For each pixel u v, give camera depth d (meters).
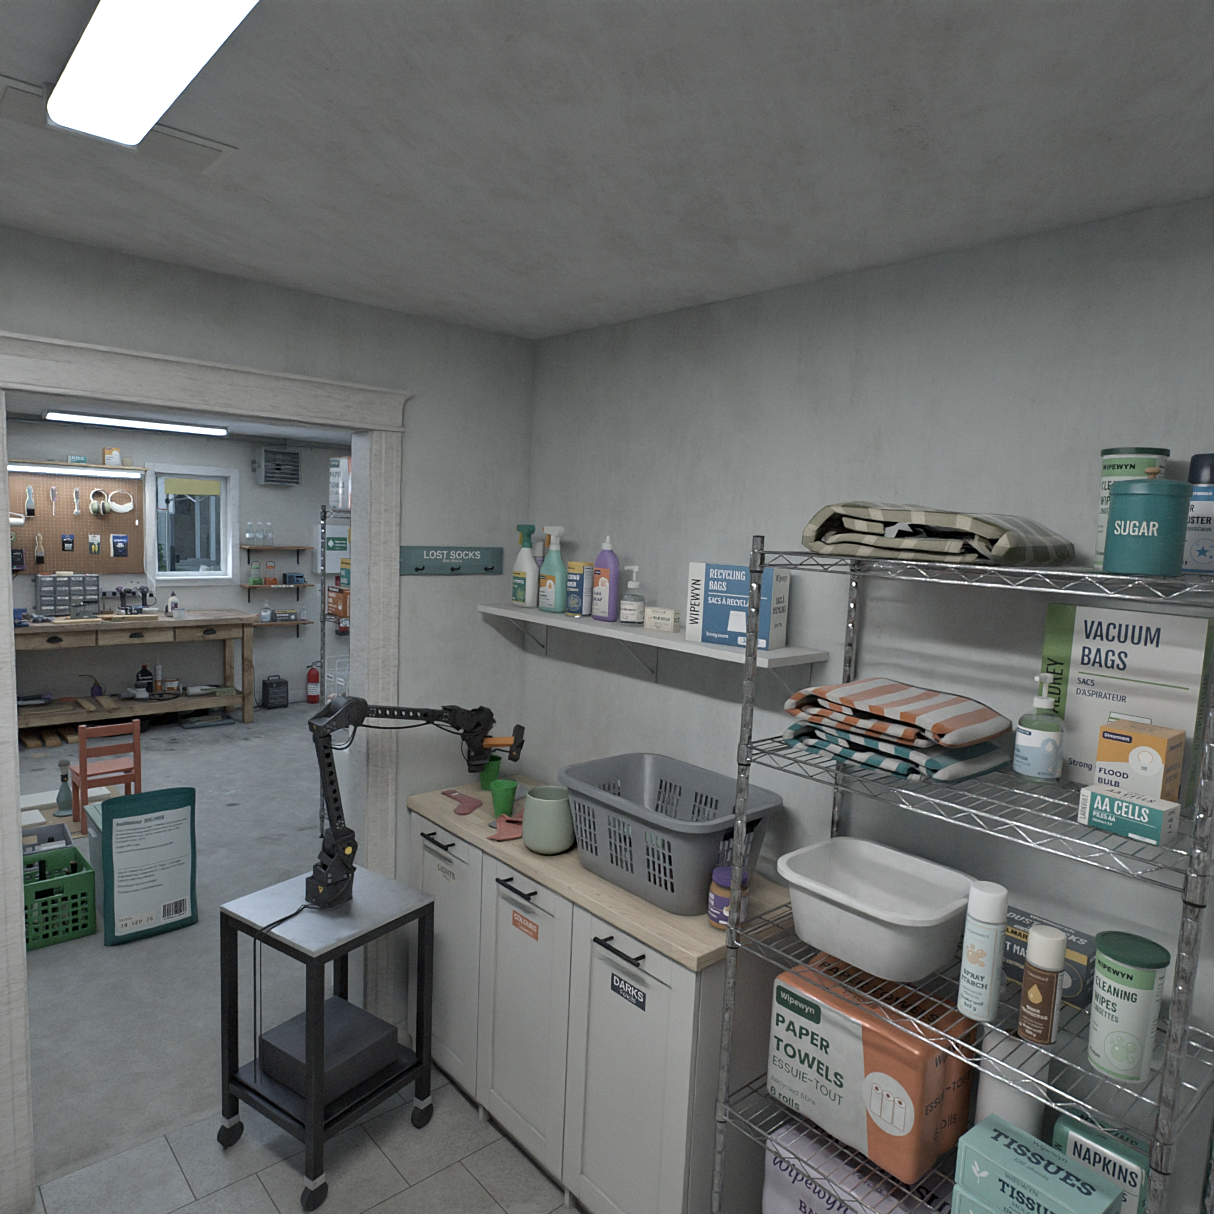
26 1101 2.153
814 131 1.292
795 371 2.122
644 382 2.523
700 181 1.499
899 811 1.962
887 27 1.018
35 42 1.136
